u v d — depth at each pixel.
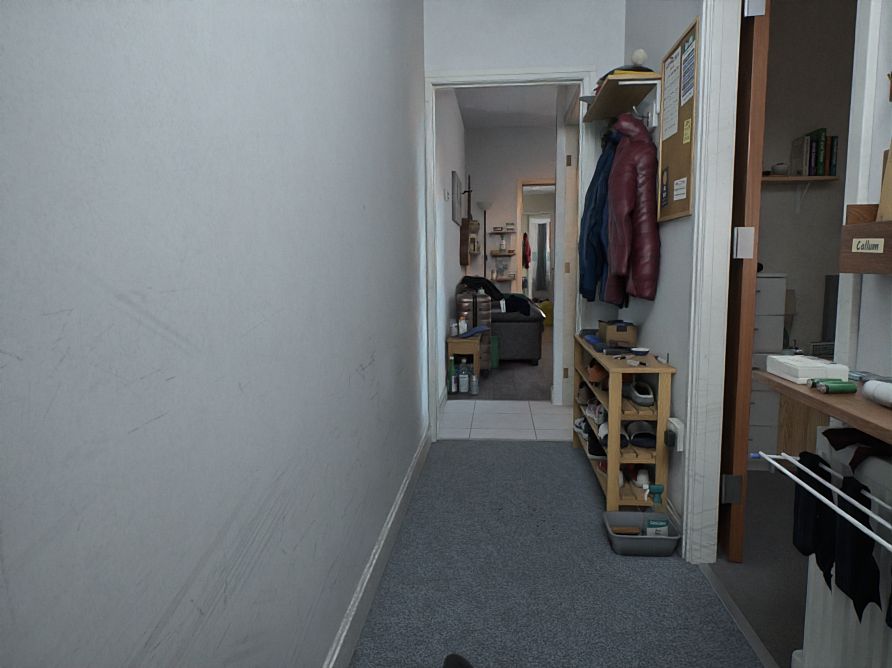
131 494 0.685
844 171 3.244
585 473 3.051
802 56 3.195
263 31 1.068
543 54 3.307
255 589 1.034
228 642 0.931
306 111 1.306
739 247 2.000
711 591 1.955
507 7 3.294
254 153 1.029
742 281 2.013
